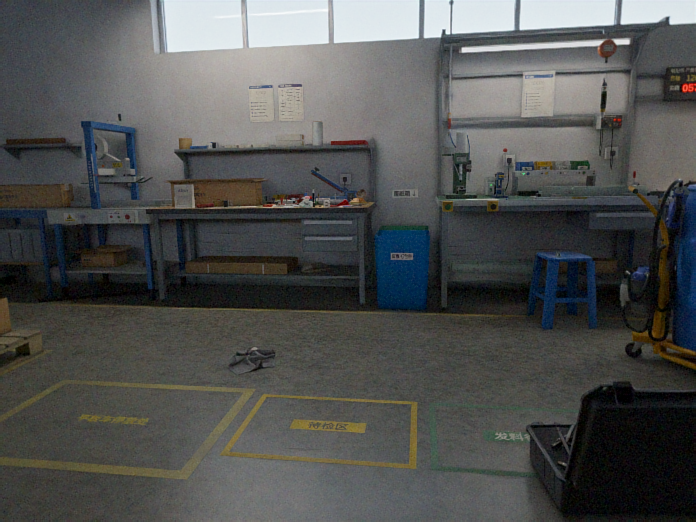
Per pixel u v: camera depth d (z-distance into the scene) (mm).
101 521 1431
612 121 3709
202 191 3995
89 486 1594
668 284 2468
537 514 1430
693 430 1220
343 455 1747
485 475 1618
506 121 3953
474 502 1486
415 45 3953
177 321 3407
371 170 4131
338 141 3929
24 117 4551
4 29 4432
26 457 1767
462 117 3996
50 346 2939
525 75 3834
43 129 4544
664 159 3834
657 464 1271
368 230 4192
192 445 1828
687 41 3673
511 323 3237
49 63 4425
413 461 1702
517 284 4163
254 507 1480
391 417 2014
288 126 4213
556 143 3927
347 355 2713
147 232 3896
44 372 2544
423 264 3523
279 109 4195
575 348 2762
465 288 4232
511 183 4029
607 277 3651
